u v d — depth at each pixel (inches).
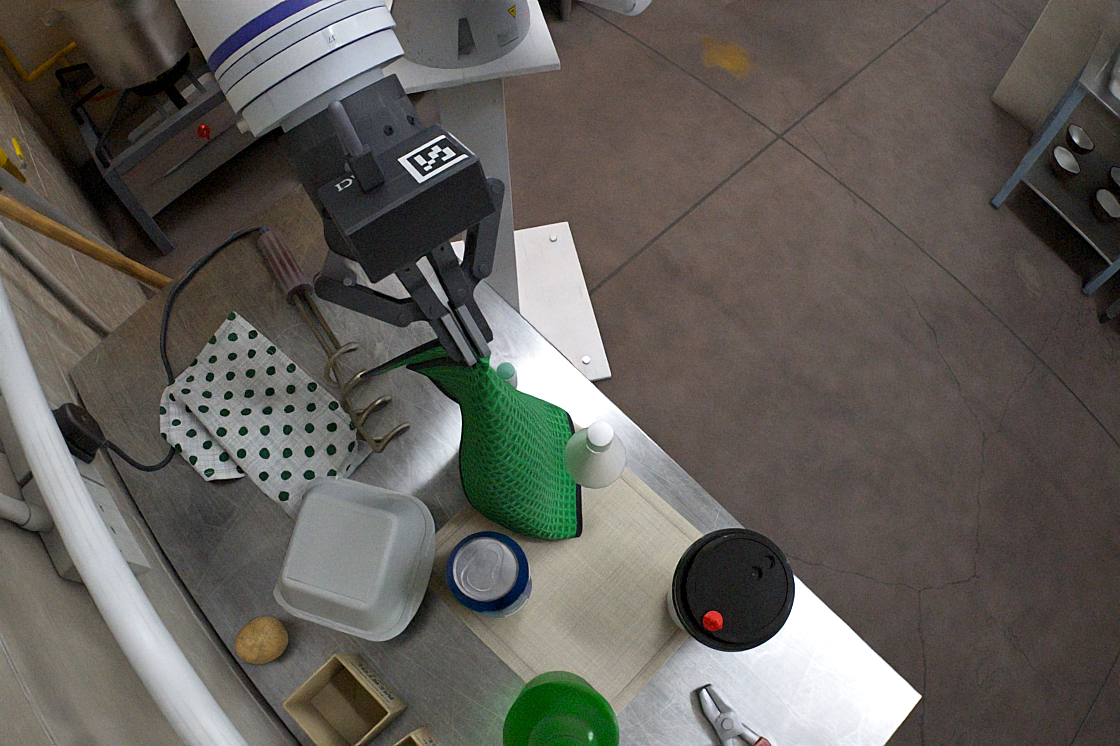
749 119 77.58
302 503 21.91
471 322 15.52
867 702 20.97
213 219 69.94
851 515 57.31
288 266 26.76
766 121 77.58
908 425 61.10
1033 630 51.88
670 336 64.64
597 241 69.14
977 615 52.91
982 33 90.99
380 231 10.58
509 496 20.39
